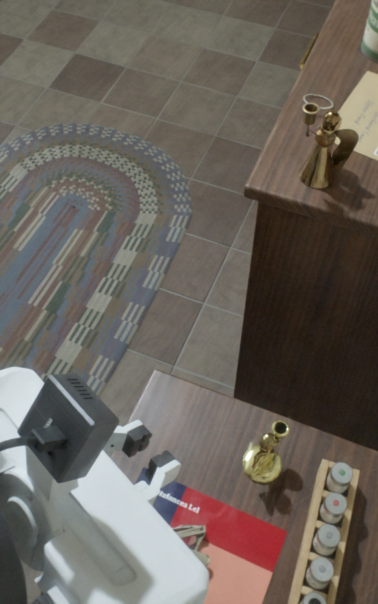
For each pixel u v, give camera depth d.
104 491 0.430
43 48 2.508
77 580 0.380
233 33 2.560
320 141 0.836
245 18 2.614
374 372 1.108
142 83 2.396
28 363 1.755
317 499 0.723
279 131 0.943
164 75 2.420
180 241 1.988
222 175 2.142
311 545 0.720
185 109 2.318
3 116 2.299
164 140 2.231
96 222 2.025
